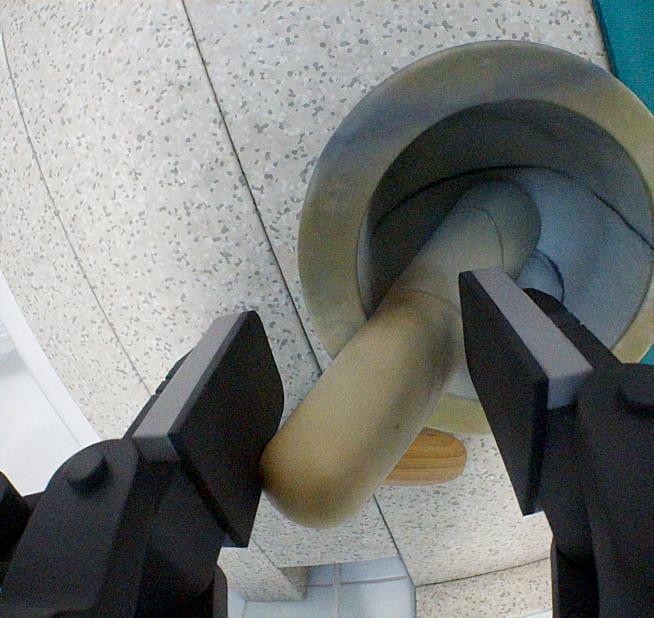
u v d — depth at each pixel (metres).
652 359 0.196
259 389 0.069
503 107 0.082
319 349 0.210
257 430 0.064
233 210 0.180
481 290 0.058
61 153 0.169
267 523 0.282
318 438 0.057
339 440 0.057
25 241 0.191
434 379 0.070
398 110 0.072
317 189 0.080
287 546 0.295
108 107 0.159
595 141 0.079
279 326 0.206
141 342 0.216
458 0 0.133
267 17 0.141
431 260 0.089
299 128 0.163
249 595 0.346
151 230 0.186
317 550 0.295
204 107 0.160
